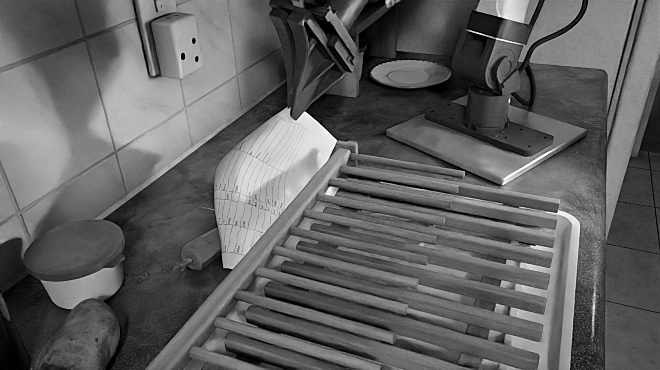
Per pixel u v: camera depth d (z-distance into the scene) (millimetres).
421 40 1317
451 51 1302
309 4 577
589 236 659
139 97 753
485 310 478
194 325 444
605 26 1156
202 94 884
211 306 461
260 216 633
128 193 767
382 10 1083
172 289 602
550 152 817
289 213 576
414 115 970
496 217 616
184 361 425
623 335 1719
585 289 582
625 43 1172
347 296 477
